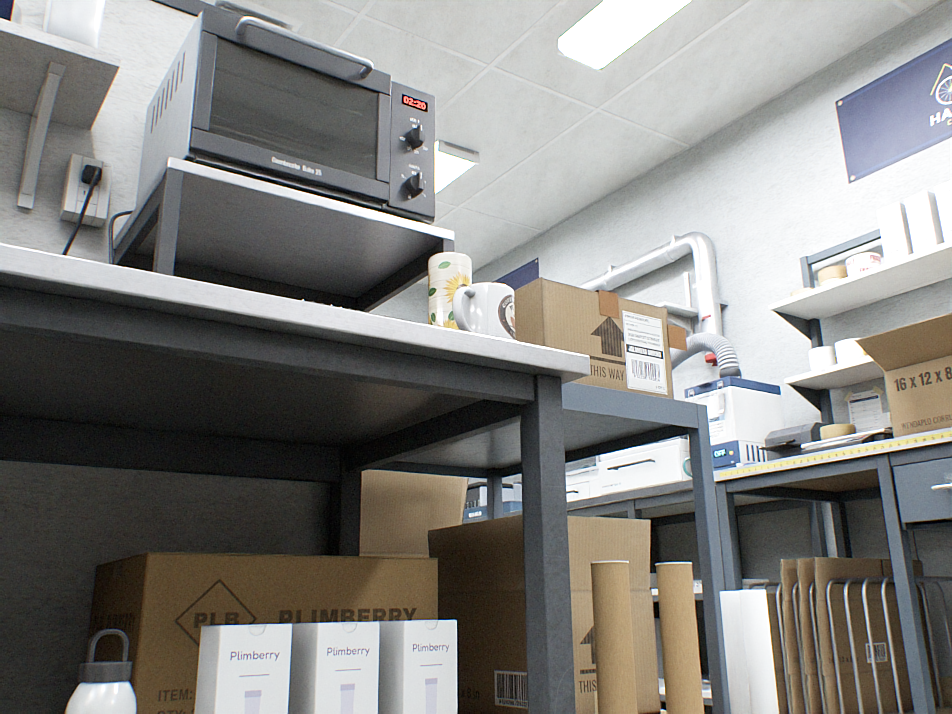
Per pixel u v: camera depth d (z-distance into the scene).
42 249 1.595
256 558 1.230
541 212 5.109
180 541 1.601
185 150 1.386
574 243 5.110
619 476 3.696
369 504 2.159
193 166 1.360
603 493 3.762
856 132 3.628
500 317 1.280
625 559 1.576
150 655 1.120
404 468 2.073
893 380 2.592
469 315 1.287
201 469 1.580
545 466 1.206
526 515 1.211
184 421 1.495
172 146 1.473
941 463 2.365
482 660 1.561
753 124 4.108
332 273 1.763
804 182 3.811
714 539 1.591
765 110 4.060
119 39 1.788
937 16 3.409
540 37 3.555
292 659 1.096
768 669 1.363
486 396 1.204
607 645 1.240
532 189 4.829
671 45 3.623
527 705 1.439
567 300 1.574
